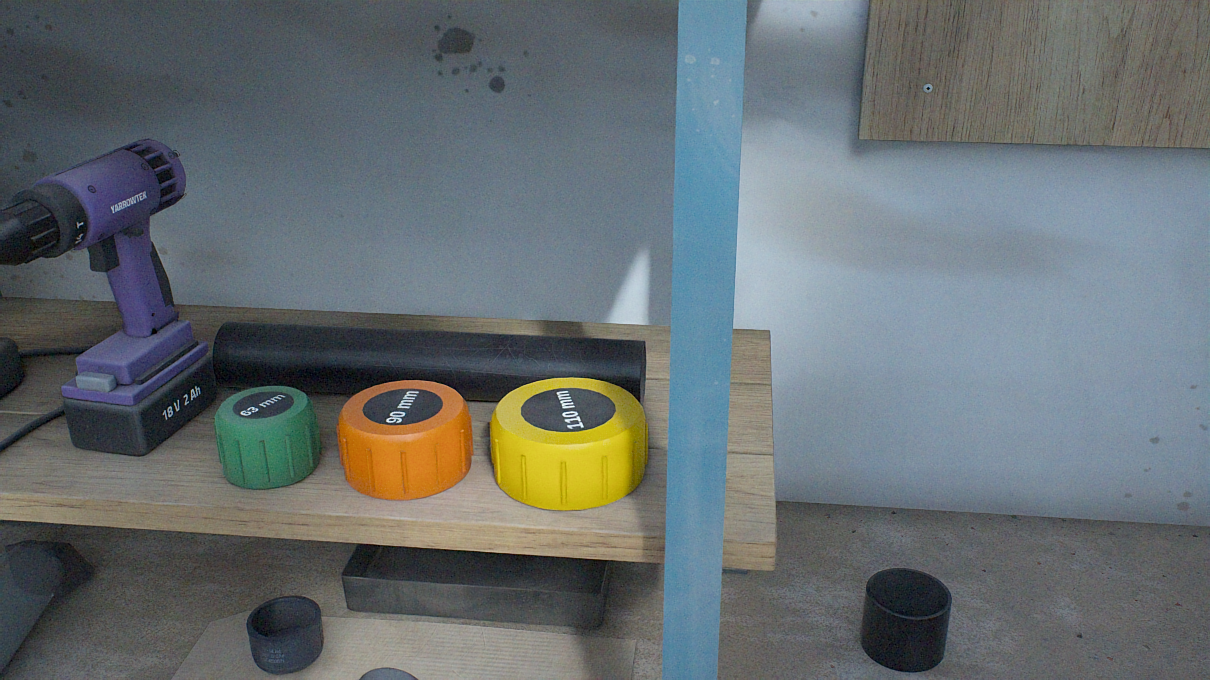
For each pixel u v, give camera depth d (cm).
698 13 66.6
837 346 140.6
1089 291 133.9
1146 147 126.4
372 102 134.8
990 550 140.0
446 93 133.3
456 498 90.2
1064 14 118.5
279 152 138.8
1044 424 141.6
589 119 132.6
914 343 139.2
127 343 97.5
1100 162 127.7
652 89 130.3
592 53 129.4
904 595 126.0
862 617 128.2
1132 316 134.6
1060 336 136.6
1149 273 132.2
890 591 125.8
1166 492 143.4
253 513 89.1
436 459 89.3
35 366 112.8
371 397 93.7
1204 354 135.4
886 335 139.2
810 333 140.3
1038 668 120.3
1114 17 118.0
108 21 134.6
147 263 96.8
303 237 143.1
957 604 130.3
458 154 136.2
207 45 134.3
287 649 116.8
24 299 129.1
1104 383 138.4
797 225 134.8
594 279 140.7
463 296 143.8
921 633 117.7
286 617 123.4
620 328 121.0
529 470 87.6
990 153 128.7
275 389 95.1
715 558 78.7
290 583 134.3
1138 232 130.4
